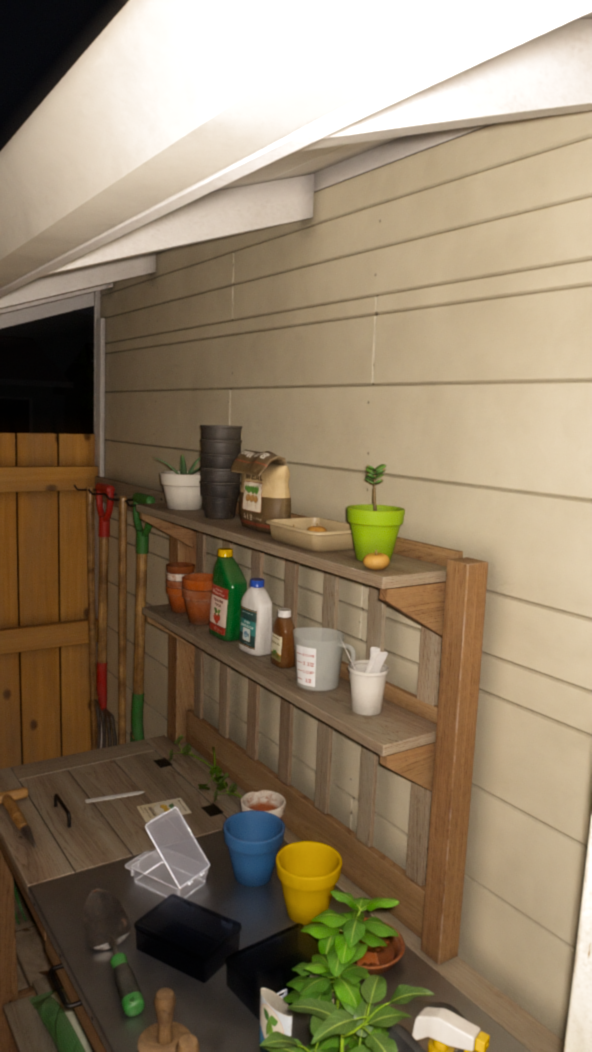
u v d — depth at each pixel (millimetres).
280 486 1610
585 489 1146
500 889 1322
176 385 2328
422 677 1403
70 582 2942
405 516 1488
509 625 1282
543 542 1215
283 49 446
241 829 1644
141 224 832
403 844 1536
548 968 1240
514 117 837
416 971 1342
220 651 1758
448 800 1319
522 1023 1225
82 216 817
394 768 1298
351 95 487
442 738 1326
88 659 3023
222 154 608
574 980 733
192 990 1278
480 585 1280
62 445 2855
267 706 1962
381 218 1504
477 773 1357
